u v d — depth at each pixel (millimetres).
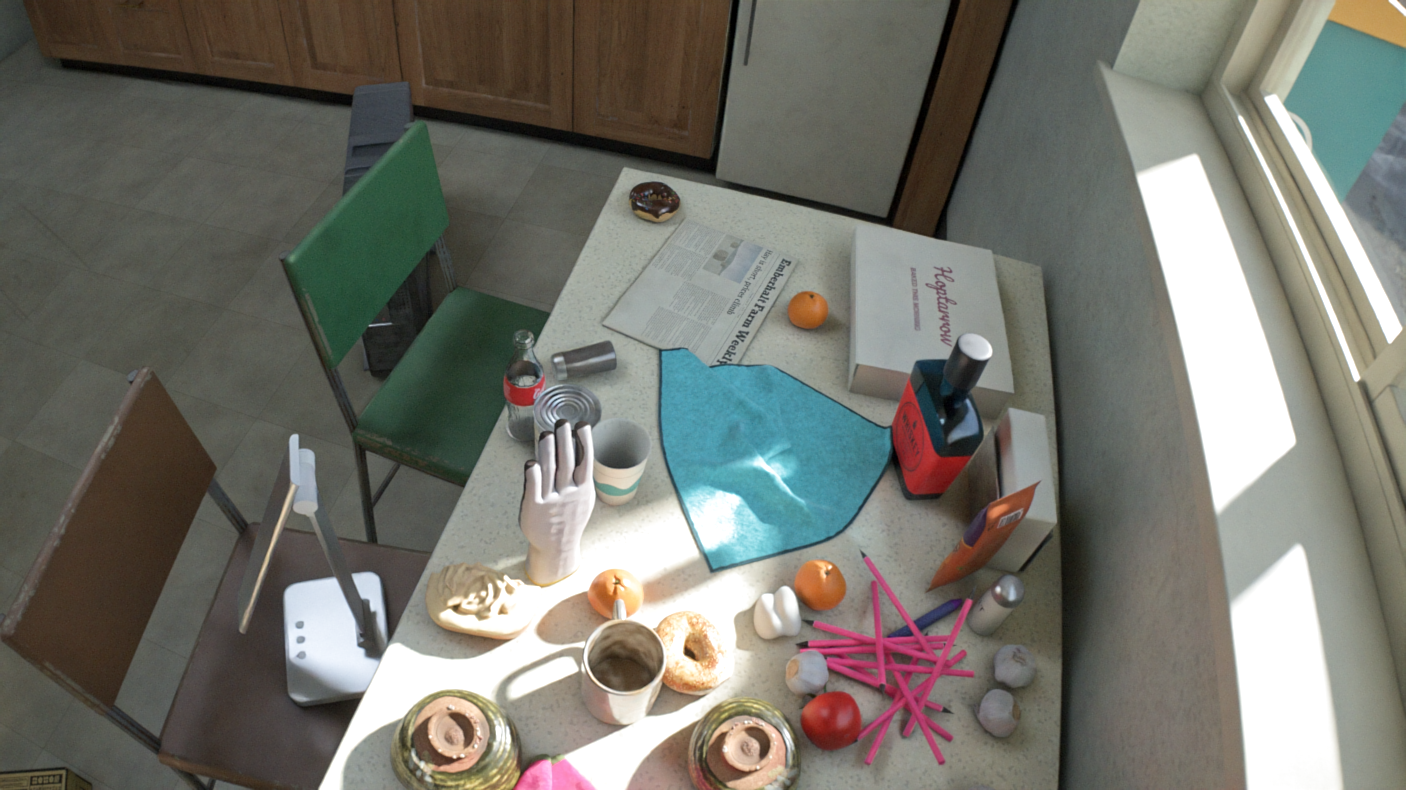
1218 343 793
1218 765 560
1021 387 1162
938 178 2381
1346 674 540
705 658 873
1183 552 723
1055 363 1241
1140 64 1173
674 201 1391
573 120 2683
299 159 2809
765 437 1082
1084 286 1179
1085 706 832
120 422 989
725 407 1128
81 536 912
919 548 991
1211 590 623
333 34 2729
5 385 2135
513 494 1050
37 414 2068
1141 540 818
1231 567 615
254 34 2828
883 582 934
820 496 1042
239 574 1253
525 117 2735
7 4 3406
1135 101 1136
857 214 2609
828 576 914
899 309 1180
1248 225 937
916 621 914
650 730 851
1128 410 934
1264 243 914
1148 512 819
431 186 1478
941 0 1998
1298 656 555
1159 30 1124
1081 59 1370
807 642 907
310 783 1045
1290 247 854
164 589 1746
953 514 1022
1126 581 827
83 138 2958
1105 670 813
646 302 1266
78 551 906
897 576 966
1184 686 650
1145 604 770
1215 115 1104
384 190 1349
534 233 2532
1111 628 830
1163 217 940
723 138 2535
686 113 2536
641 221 1402
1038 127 1598
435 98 2793
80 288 2393
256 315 2308
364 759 827
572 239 2514
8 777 1344
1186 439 737
